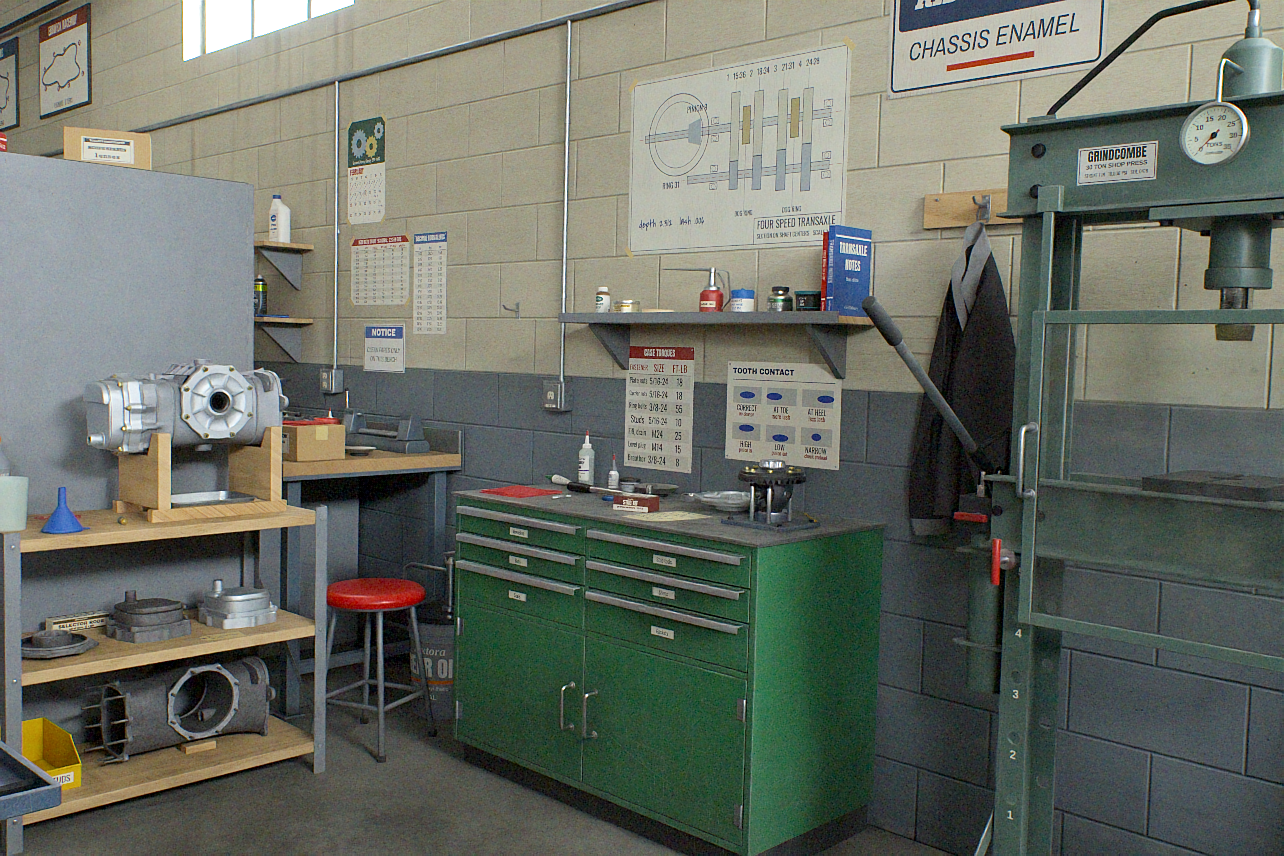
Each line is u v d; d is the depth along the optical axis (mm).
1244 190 2085
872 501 3277
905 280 3182
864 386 3283
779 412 3490
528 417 4292
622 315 3650
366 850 3069
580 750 3303
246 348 3866
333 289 5183
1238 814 2637
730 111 3586
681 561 3013
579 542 3279
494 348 4416
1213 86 2624
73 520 3104
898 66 3174
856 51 3268
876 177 3235
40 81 7459
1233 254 2135
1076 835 2899
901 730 3236
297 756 3753
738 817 2906
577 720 3308
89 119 6986
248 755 3465
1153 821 2767
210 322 3772
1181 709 2715
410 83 4733
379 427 4910
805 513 3325
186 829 3175
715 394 3664
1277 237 2544
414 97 4718
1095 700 2854
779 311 3227
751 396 3562
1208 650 2071
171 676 3465
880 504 3259
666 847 3134
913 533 3189
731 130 3585
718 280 3641
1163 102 2700
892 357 3218
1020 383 2399
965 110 3044
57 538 3023
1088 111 2821
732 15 3570
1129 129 2221
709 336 3674
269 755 3495
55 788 1738
